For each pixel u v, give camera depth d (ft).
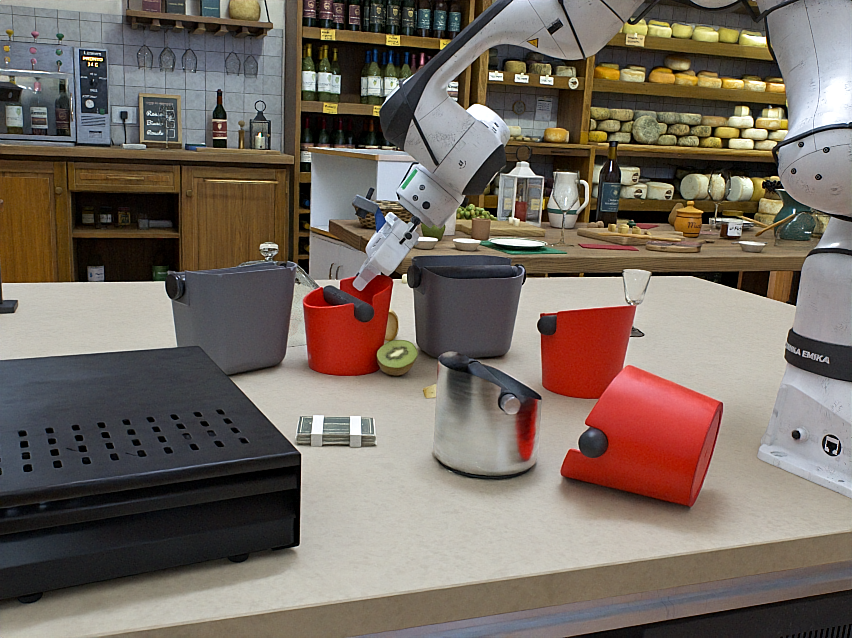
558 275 17.376
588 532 2.474
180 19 13.641
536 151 15.706
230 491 2.129
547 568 2.257
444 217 4.057
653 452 2.557
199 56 14.759
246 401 2.573
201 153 13.522
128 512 2.018
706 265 7.768
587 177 16.193
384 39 14.675
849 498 2.812
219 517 2.155
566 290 6.334
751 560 2.470
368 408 3.461
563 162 17.055
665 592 2.432
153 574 2.128
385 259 3.824
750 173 19.168
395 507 2.572
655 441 2.556
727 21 18.089
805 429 3.030
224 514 2.164
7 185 12.826
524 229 8.516
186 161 13.663
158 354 3.029
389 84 15.029
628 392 2.633
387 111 3.690
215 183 13.837
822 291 2.989
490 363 4.228
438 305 4.107
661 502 2.705
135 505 2.022
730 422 3.518
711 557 2.416
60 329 4.456
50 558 1.957
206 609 1.988
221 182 13.870
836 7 2.905
